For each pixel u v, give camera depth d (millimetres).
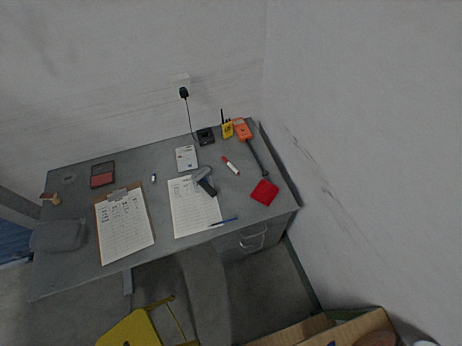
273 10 811
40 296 819
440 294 486
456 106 355
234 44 920
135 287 1494
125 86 914
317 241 1044
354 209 695
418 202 471
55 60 764
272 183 1043
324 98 675
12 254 1473
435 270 480
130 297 1463
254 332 1338
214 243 1050
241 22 860
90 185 1055
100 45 771
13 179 1108
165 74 928
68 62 781
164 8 745
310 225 1068
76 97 886
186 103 1010
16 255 1471
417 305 560
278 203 986
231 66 996
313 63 677
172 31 808
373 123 524
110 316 1409
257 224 1029
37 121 913
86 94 889
